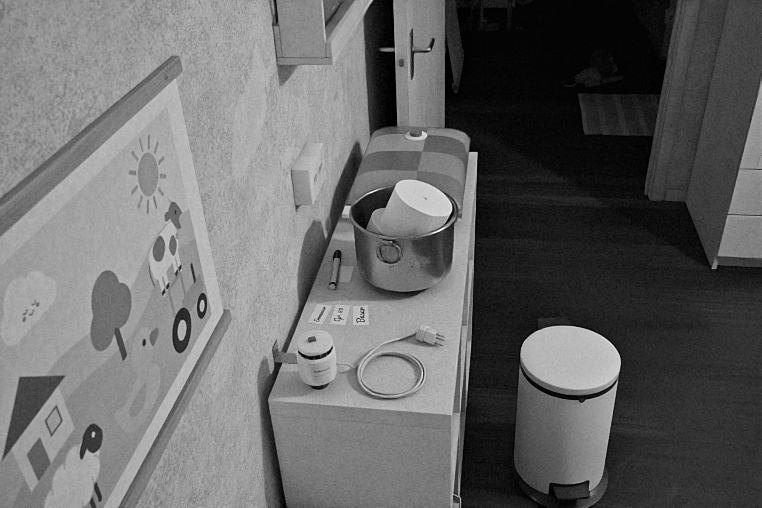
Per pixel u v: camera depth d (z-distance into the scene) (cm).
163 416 96.9
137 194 87.0
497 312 280.4
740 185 274.3
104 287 80.5
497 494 209.9
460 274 170.0
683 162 335.0
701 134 322.3
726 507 203.0
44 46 68.6
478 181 370.7
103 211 79.6
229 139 116.9
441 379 140.9
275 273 145.3
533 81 485.6
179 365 101.2
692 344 260.1
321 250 183.5
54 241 71.0
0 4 62.3
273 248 143.2
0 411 64.3
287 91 147.5
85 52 75.3
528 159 389.1
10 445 65.9
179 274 99.7
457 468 195.5
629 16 599.8
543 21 599.3
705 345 259.3
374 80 249.0
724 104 291.6
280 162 145.1
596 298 285.0
